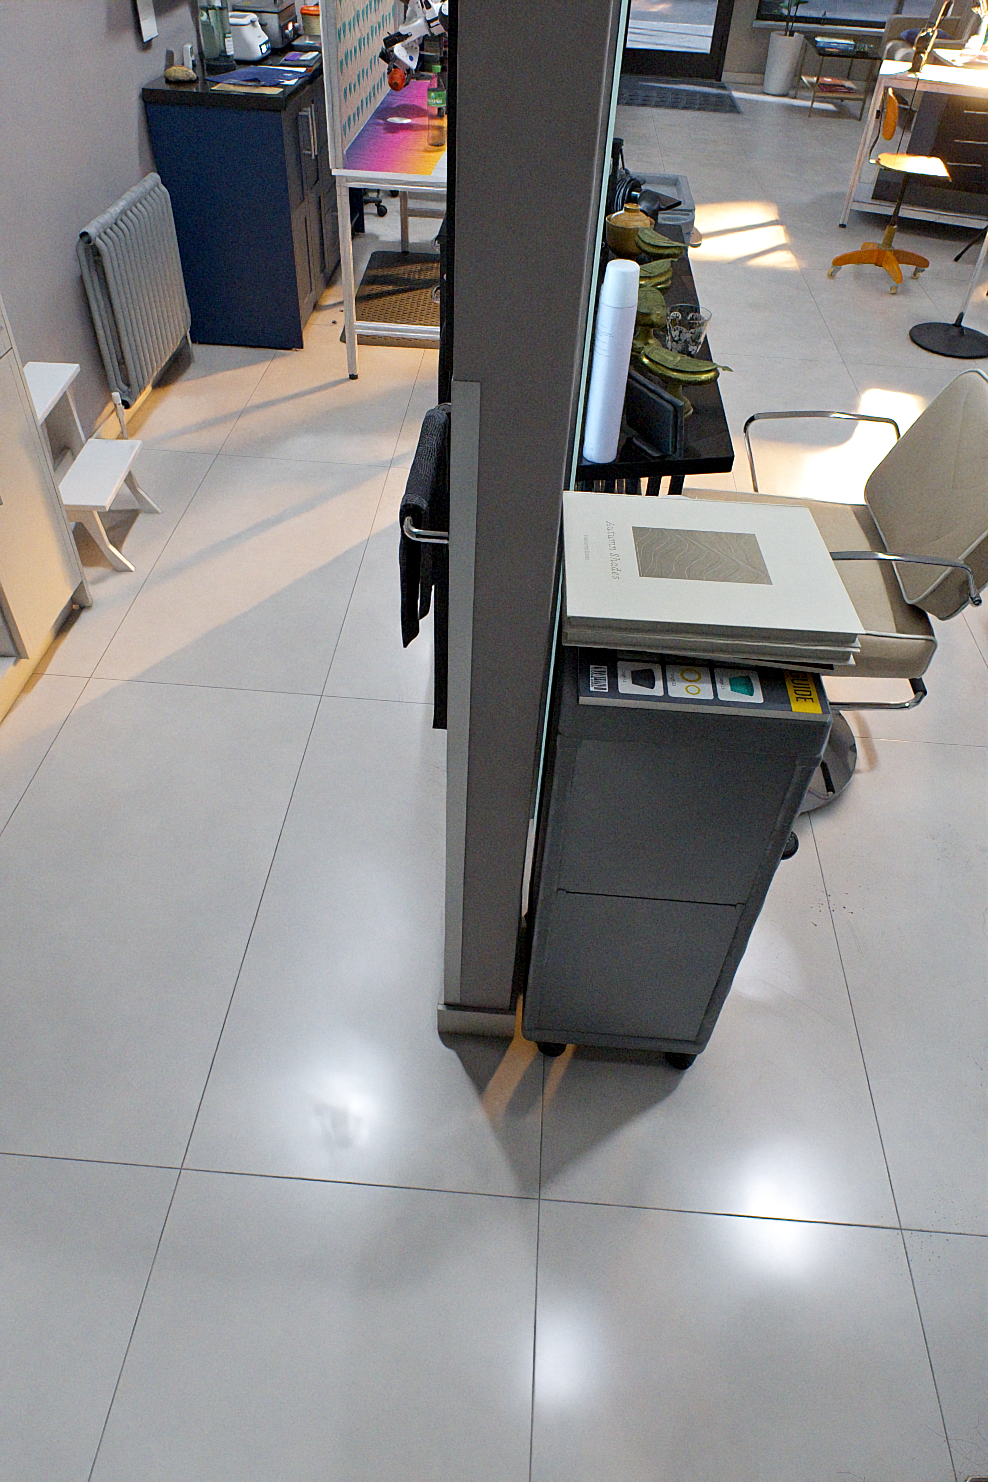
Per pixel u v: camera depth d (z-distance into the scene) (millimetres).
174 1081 1722
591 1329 1470
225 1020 1812
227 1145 1645
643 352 1693
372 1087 1731
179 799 2202
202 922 1966
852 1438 1385
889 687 2607
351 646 2627
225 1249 1527
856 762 2392
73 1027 1788
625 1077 1767
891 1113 1741
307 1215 1570
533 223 854
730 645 1149
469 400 969
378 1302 1484
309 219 3922
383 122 3818
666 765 1229
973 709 2558
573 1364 1436
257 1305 1473
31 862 2055
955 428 1957
